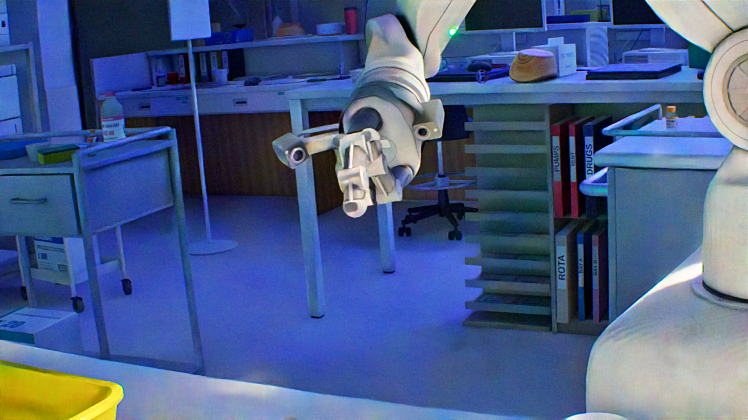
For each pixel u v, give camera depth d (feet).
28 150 7.616
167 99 19.032
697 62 10.953
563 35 17.703
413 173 2.251
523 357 10.204
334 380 9.976
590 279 10.721
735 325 1.916
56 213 7.238
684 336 1.930
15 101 13.803
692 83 9.274
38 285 14.657
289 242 16.378
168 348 11.320
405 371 10.085
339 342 11.151
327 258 15.100
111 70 20.263
